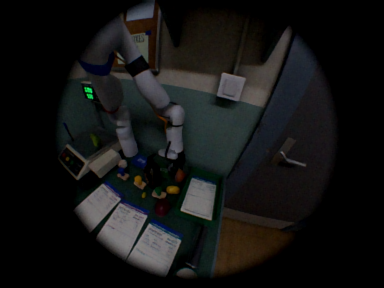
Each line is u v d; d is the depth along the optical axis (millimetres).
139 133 667
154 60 385
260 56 289
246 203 743
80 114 562
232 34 278
